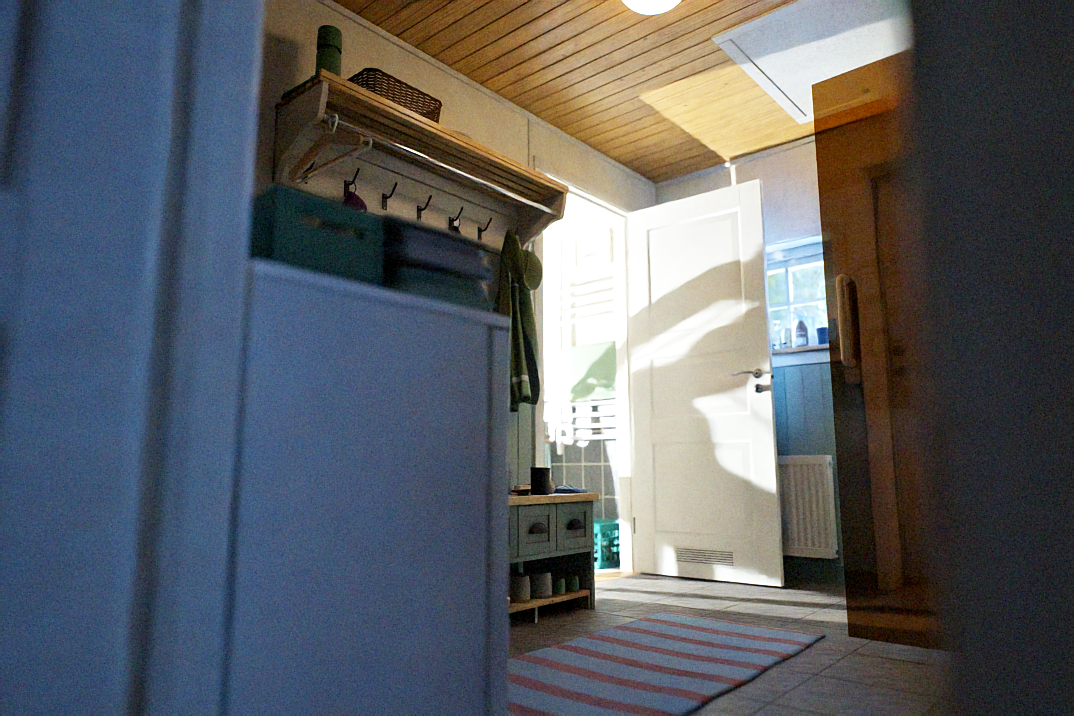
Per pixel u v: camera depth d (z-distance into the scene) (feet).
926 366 0.970
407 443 3.729
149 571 2.527
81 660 2.215
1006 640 0.755
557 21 9.091
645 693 5.755
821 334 11.765
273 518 3.123
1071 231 0.732
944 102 0.859
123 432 2.373
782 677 6.244
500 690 4.053
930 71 0.877
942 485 0.817
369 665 3.416
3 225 2.178
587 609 9.279
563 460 15.055
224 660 2.924
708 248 12.226
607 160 12.978
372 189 8.784
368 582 3.460
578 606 9.381
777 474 11.096
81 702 2.204
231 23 2.985
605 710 5.357
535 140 11.480
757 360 11.420
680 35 9.396
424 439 3.819
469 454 4.059
